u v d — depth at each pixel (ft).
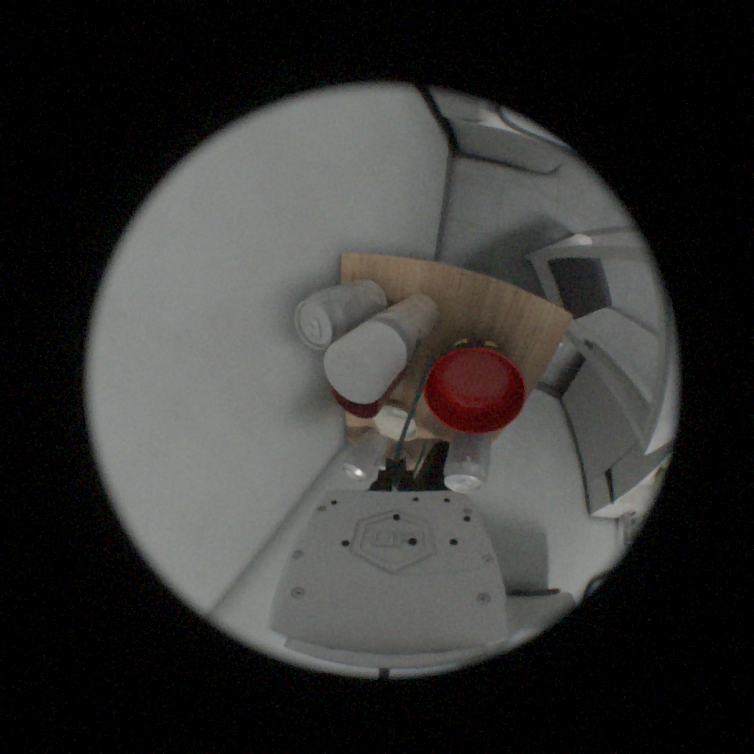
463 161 1.461
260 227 0.396
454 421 0.830
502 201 1.678
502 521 1.173
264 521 0.873
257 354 0.621
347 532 0.228
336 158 0.424
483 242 2.281
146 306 0.184
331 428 1.438
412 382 1.036
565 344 2.401
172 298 0.252
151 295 0.187
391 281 0.770
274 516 0.975
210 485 0.490
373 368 0.350
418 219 1.458
